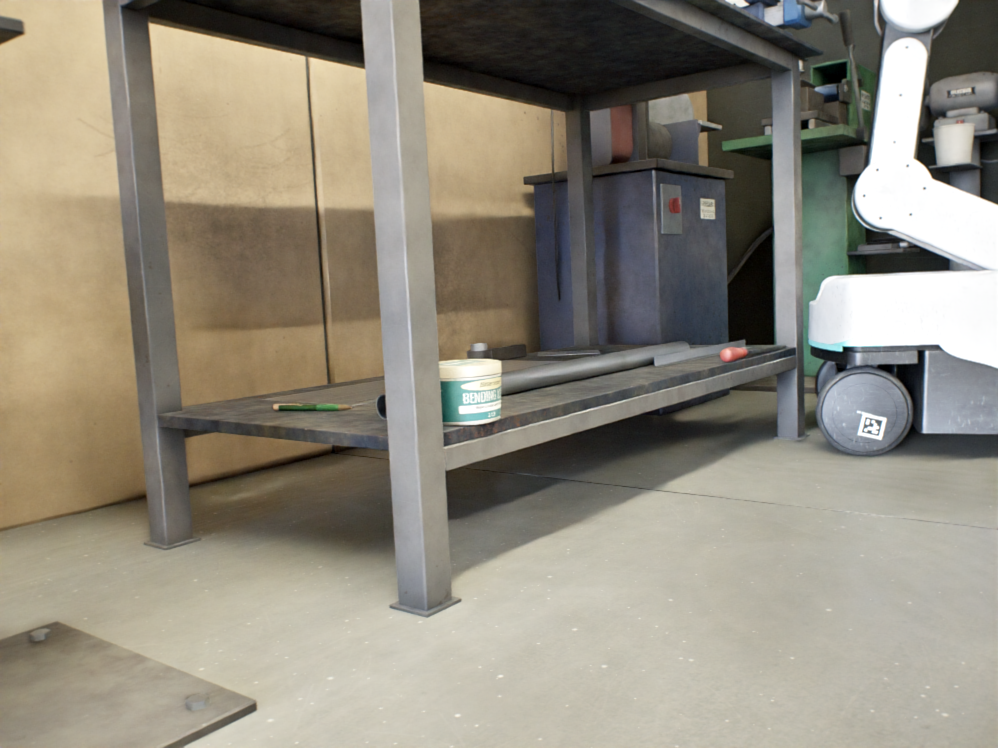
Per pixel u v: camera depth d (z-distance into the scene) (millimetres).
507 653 980
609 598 1133
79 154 1712
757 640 982
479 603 1138
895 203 1950
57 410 1691
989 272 1799
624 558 1291
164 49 1846
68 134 1694
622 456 2027
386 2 1036
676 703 847
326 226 2199
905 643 955
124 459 1799
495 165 2717
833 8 3486
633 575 1215
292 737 818
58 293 1687
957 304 1797
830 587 1133
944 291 1803
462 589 1193
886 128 1970
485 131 2675
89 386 1738
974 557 1220
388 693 897
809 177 3103
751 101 3724
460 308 2605
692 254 2709
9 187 1613
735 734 784
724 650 960
